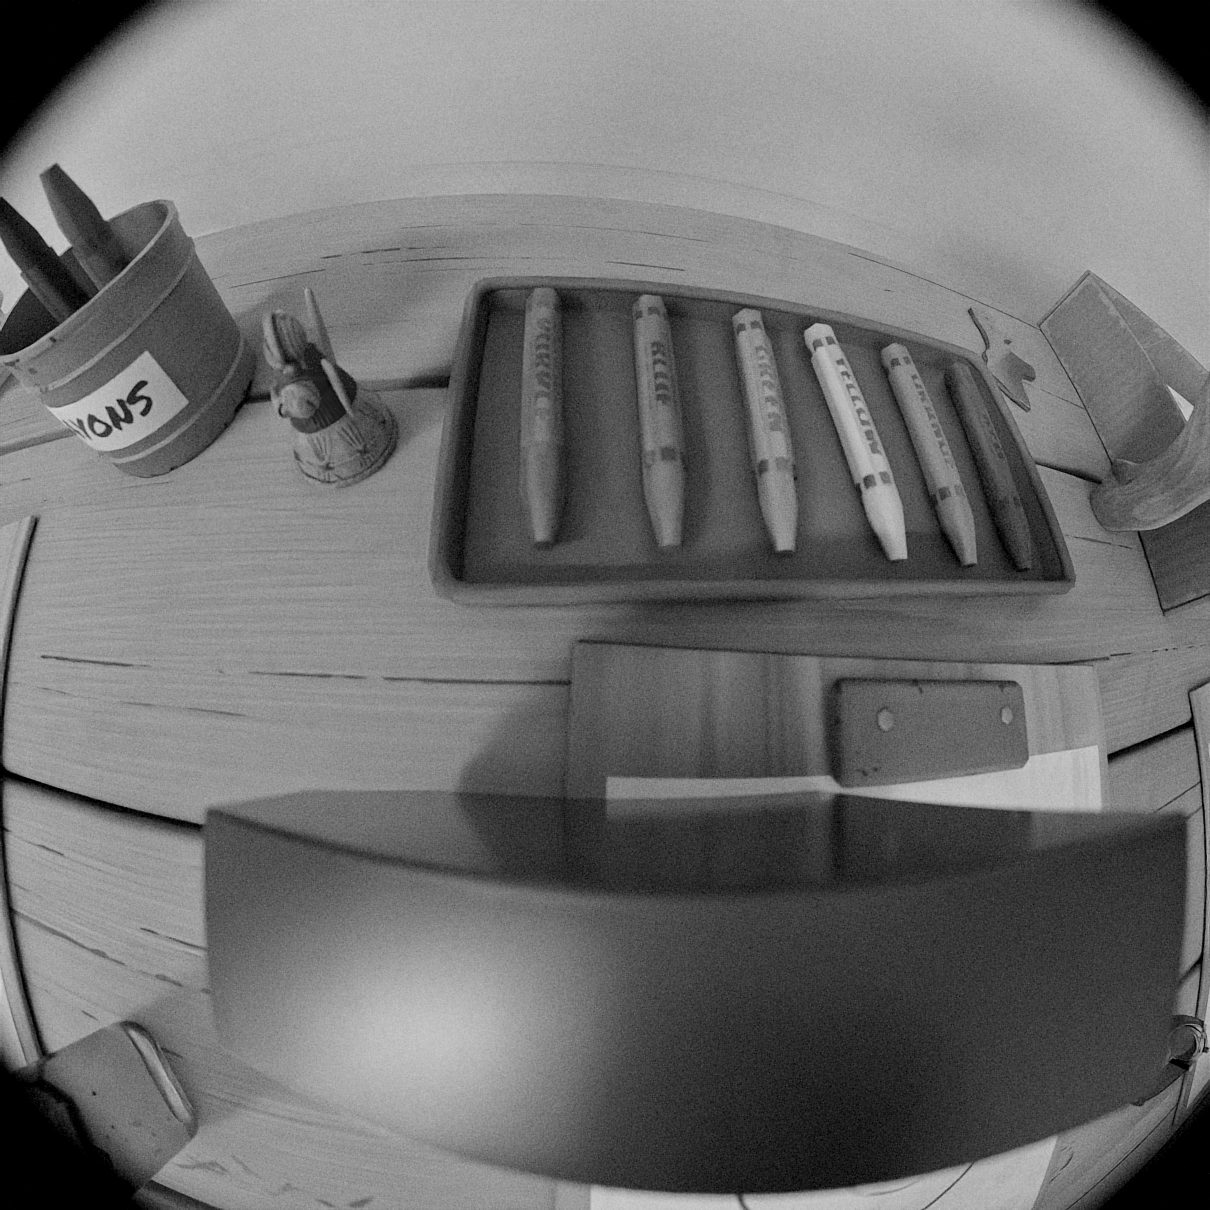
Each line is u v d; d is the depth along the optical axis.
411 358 0.150
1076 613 0.158
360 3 0.112
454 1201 0.069
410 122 0.193
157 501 0.121
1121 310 0.202
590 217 0.192
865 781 0.112
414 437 0.140
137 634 0.107
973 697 0.123
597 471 0.139
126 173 0.146
